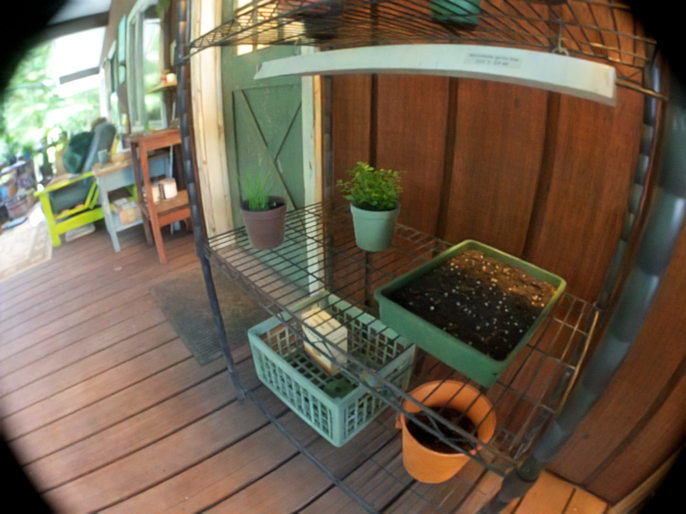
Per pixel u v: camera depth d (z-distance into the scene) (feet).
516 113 1.802
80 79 17.911
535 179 1.879
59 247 6.702
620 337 0.543
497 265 1.823
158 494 2.213
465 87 1.982
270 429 3.054
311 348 3.232
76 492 1.923
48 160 12.720
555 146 1.724
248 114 4.754
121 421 2.879
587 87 0.768
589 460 2.022
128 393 3.222
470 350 1.190
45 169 12.199
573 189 1.706
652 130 1.083
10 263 5.881
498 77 1.277
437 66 1.140
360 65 1.403
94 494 1.988
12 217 8.782
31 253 6.378
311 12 1.259
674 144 0.353
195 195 2.236
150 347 3.956
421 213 2.667
